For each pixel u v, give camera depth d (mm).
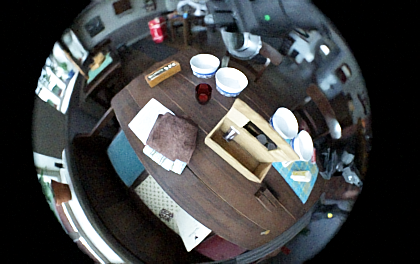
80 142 353
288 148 163
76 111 446
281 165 337
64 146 209
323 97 328
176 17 1140
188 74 477
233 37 155
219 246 337
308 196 268
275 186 311
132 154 518
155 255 205
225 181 325
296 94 1458
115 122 1184
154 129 306
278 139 173
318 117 1321
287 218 245
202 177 329
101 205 246
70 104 350
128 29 1578
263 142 277
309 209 233
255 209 284
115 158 501
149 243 274
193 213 284
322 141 1123
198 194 309
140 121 390
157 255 212
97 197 267
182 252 336
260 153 278
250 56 164
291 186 302
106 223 182
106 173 479
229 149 354
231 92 398
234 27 133
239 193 310
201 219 276
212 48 1771
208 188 317
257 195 284
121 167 487
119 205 375
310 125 533
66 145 225
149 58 1666
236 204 295
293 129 346
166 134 309
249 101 431
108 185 420
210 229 260
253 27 70
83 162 310
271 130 173
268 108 424
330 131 343
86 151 394
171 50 1739
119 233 193
